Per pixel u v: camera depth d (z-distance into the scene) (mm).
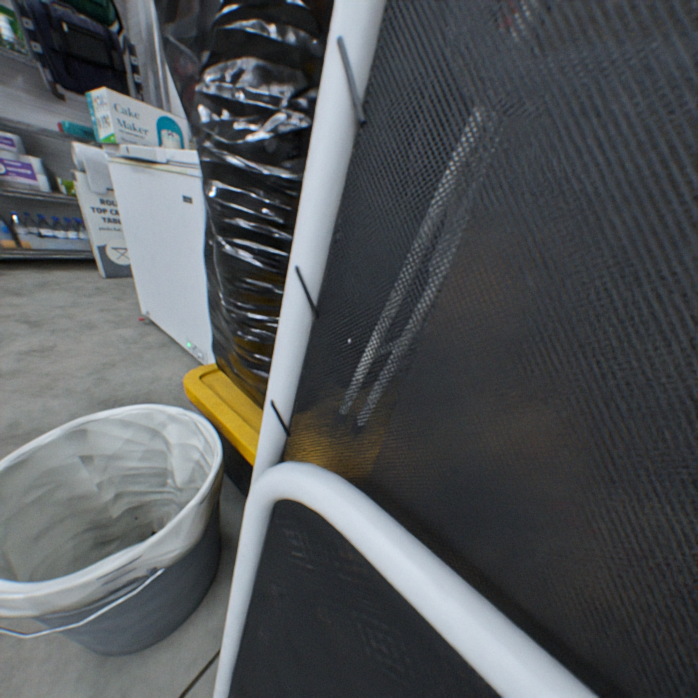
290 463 163
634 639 93
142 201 1056
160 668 460
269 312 410
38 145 1882
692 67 66
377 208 124
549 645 111
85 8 1462
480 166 97
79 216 2192
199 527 376
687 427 77
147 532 628
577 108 79
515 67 89
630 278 79
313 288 158
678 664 87
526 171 89
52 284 1756
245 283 383
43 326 1308
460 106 100
